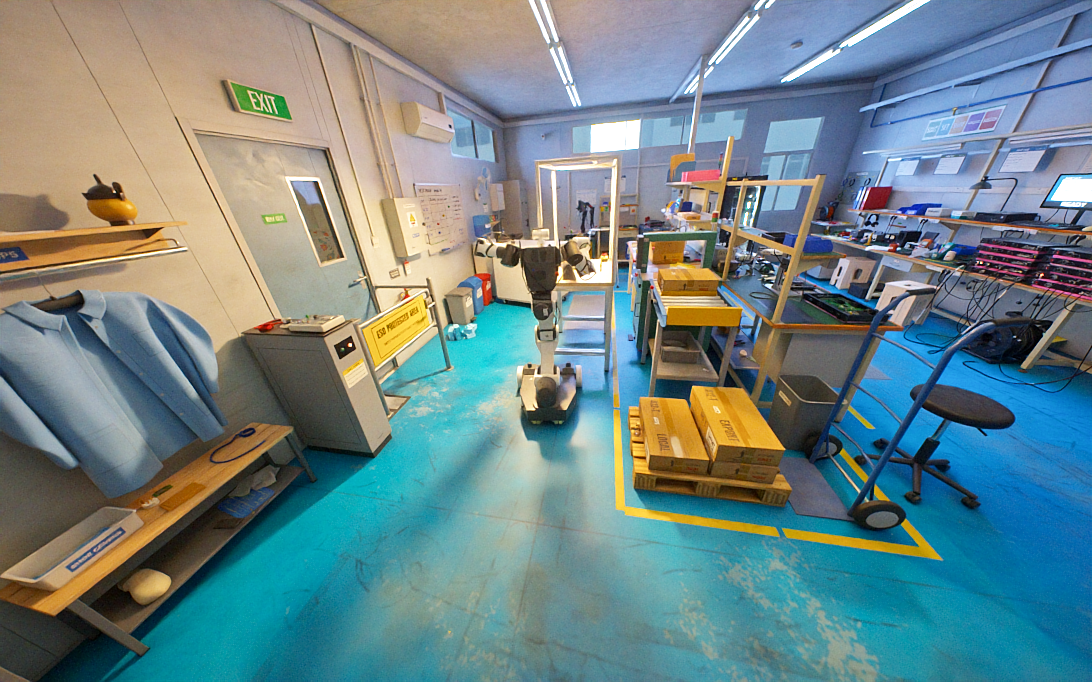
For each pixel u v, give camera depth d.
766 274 2.946
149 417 1.422
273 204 2.038
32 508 1.185
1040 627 1.181
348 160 2.569
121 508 1.296
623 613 1.293
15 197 1.129
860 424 2.174
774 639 1.194
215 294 1.721
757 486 1.634
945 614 1.231
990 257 2.783
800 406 1.846
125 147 1.382
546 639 1.232
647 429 1.892
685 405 2.073
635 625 1.256
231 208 1.811
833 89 5.036
